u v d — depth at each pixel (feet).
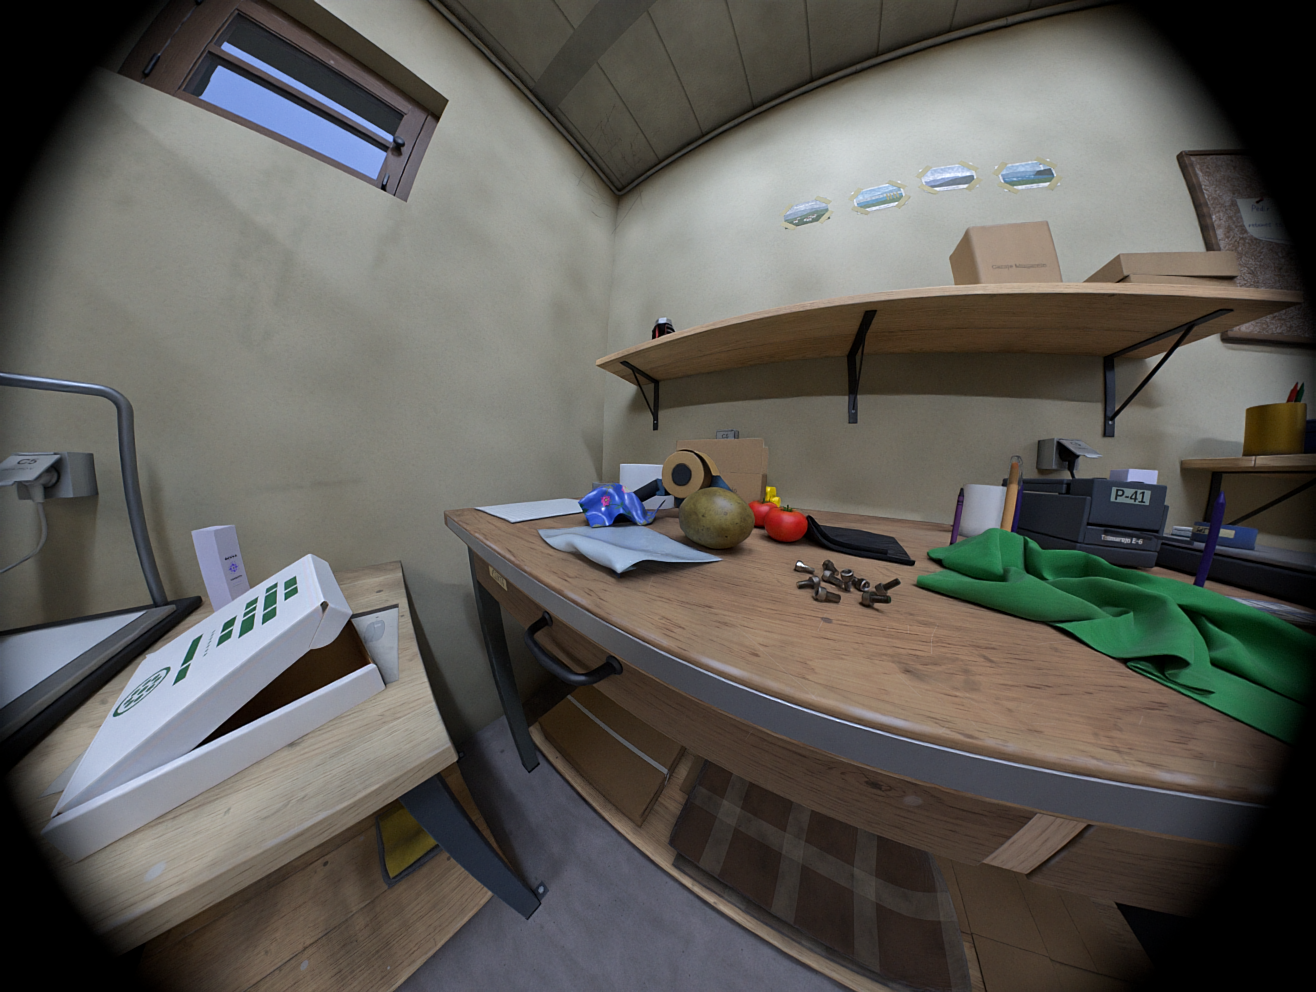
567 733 1.651
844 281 1.551
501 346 2.081
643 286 2.870
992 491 0.773
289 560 0.897
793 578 0.593
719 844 0.929
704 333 1.713
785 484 2.151
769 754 0.369
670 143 2.067
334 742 0.310
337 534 1.161
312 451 0.996
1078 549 0.377
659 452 2.979
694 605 0.478
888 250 1.258
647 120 1.753
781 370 2.047
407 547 1.596
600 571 0.641
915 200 0.985
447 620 1.876
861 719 0.192
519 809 1.352
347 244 0.843
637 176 2.628
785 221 1.708
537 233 2.058
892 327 1.147
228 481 0.602
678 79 1.238
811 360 1.869
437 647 1.777
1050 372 0.709
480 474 2.115
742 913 0.571
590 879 0.919
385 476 1.428
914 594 0.432
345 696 0.407
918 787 0.197
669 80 1.255
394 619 0.865
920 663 0.237
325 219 0.675
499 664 1.539
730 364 2.231
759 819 1.041
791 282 1.831
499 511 1.384
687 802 1.245
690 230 2.343
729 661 0.313
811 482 2.005
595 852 1.110
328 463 1.089
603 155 2.255
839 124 1.072
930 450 1.373
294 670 0.424
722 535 0.764
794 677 0.268
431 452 1.713
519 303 2.128
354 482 1.245
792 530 0.867
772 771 0.363
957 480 1.258
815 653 0.308
